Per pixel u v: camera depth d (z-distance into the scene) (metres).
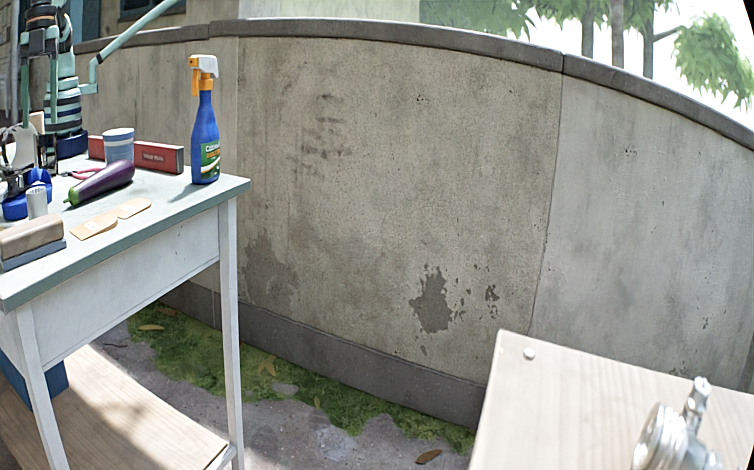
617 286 1.122
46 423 0.584
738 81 7.418
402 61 1.327
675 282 1.000
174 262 0.884
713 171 0.854
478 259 1.349
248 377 1.727
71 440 1.063
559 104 1.112
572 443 0.268
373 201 1.487
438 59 1.269
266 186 1.685
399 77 1.344
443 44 1.235
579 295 1.198
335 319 1.668
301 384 1.711
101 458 1.035
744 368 0.513
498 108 1.213
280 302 1.778
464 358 1.445
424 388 1.542
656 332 1.064
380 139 1.424
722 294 0.890
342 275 1.610
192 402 1.568
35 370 0.560
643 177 1.012
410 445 1.436
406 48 1.310
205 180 0.937
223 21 1.595
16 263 0.553
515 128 1.200
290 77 1.531
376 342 1.603
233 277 1.034
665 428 0.200
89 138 1.150
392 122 1.391
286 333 1.794
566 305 1.228
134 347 1.821
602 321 1.169
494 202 1.284
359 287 1.587
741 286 0.833
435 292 1.448
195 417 1.502
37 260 0.582
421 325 1.500
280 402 1.613
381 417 1.561
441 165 1.344
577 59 1.036
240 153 1.710
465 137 1.285
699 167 0.886
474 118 1.257
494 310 1.356
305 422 1.528
